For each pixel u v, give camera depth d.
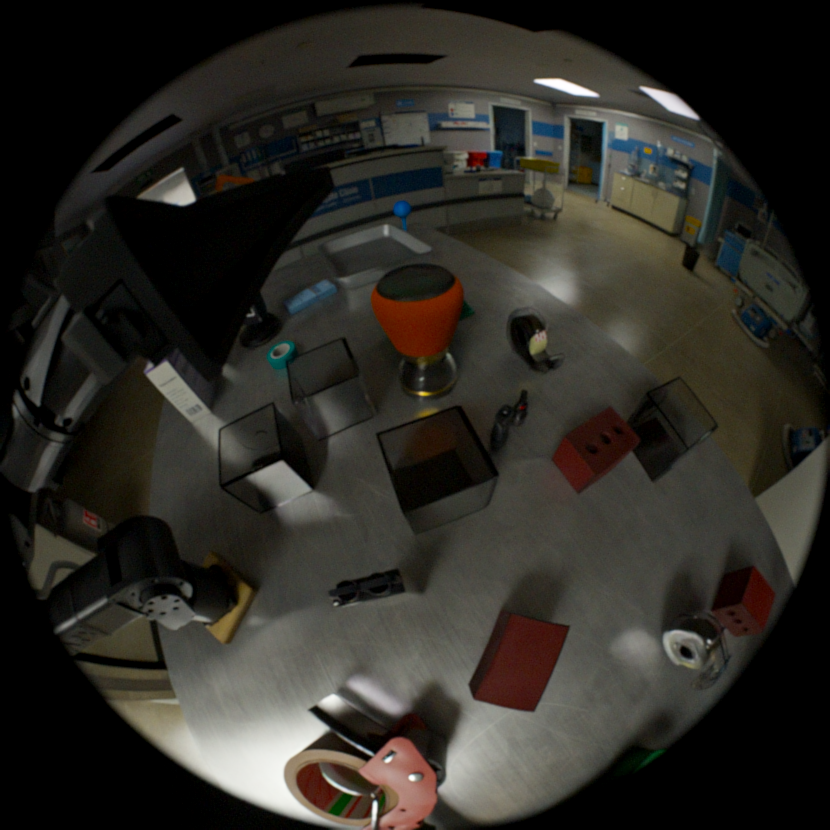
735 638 0.107
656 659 0.142
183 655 0.186
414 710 0.165
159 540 0.155
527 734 0.133
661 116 1.668
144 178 2.072
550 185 5.309
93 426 1.938
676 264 2.430
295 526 0.284
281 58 0.962
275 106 2.356
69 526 0.598
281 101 2.313
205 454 0.358
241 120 2.295
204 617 0.184
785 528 0.443
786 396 1.063
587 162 5.685
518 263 2.350
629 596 0.193
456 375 0.360
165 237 0.051
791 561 0.332
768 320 1.267
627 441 0.239
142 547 0.138
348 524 0.281
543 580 0.223
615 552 0.222
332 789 0.094
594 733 0.113
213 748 0.110
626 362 0.363
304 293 0.566
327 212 2.183
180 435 0.389
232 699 0.162
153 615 0.125
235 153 2.727
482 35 0.921
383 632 0.214
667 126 1.754
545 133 4.155
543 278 2.154
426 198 2.444
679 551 0.201
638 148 2.720
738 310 1.818
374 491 0.300
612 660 0.159
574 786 0.072
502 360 0.390
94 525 0.763
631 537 0.227
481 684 0.142
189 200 4.661
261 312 0.463
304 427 0.363
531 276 2.184
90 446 1.748
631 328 1.688
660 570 0.197
